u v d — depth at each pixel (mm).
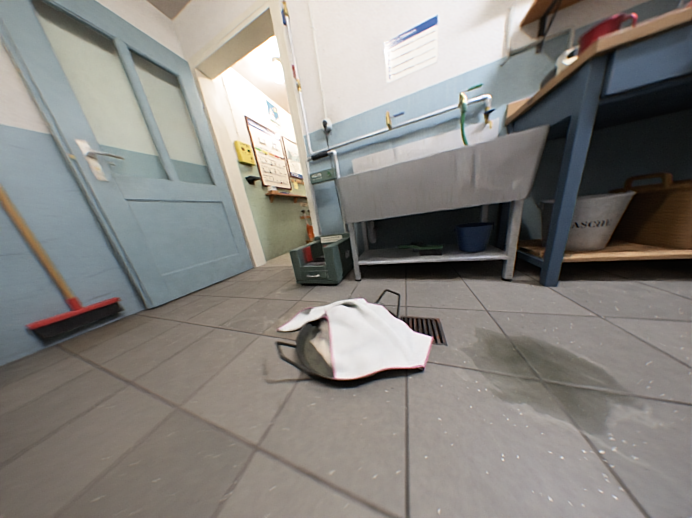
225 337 754
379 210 932
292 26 1190
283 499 283
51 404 544
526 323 569
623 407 329
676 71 484
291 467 318
